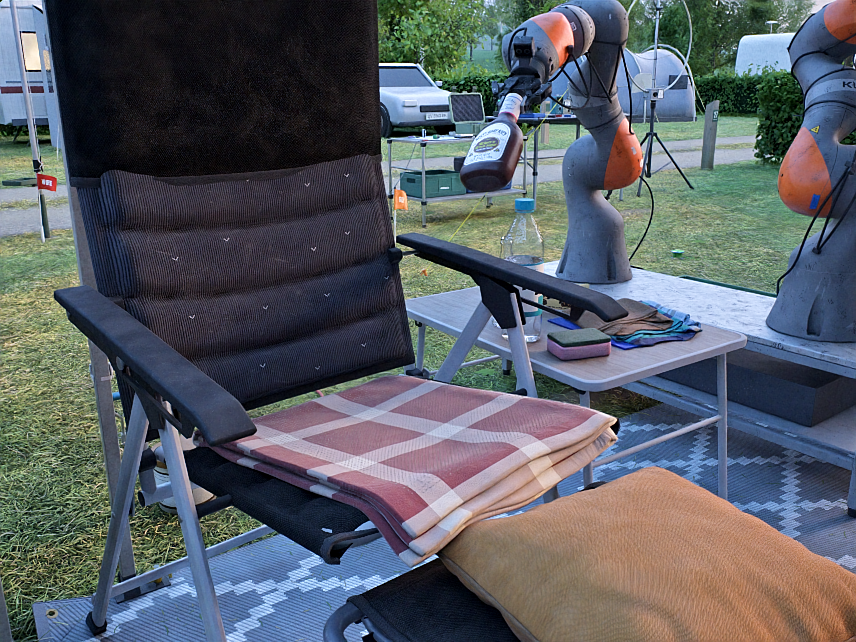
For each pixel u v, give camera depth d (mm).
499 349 1384
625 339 1393
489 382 2594
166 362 851
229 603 1485
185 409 762
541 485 923
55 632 1401
